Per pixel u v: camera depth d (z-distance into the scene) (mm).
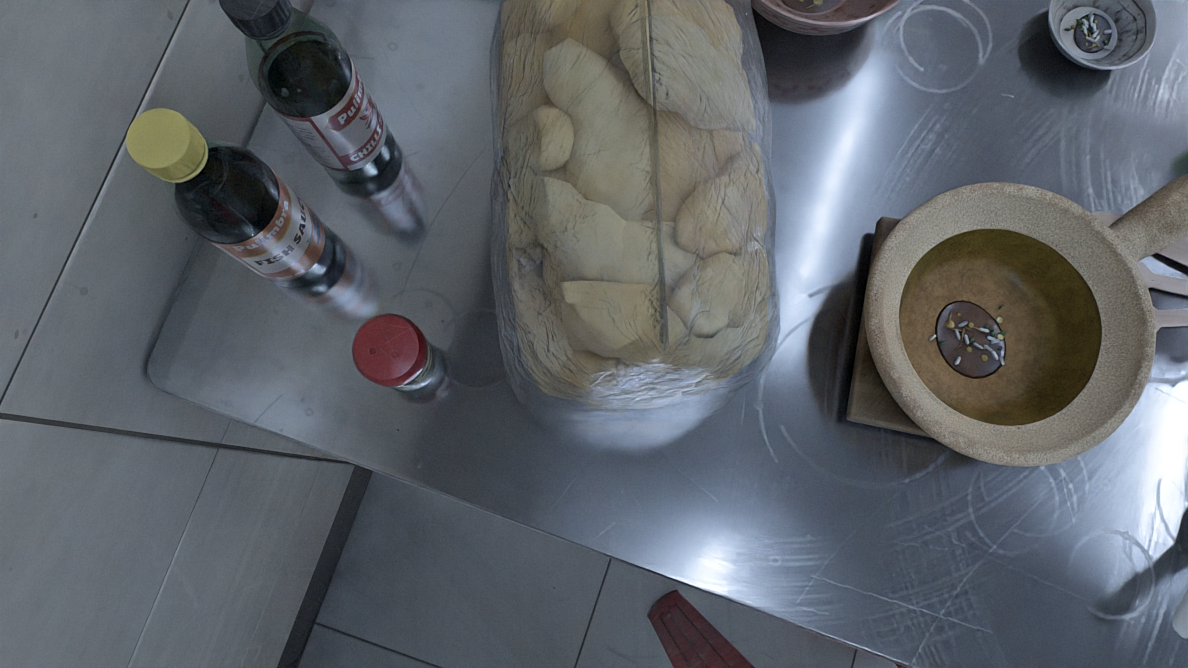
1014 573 592
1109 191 642
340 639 1295
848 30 629
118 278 565
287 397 609
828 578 590
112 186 529
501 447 604
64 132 476
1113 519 598
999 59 661
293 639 1224
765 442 606
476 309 622
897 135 649
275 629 1129
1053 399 559
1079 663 581
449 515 1330
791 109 652
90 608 665
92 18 468
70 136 481
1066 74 659
